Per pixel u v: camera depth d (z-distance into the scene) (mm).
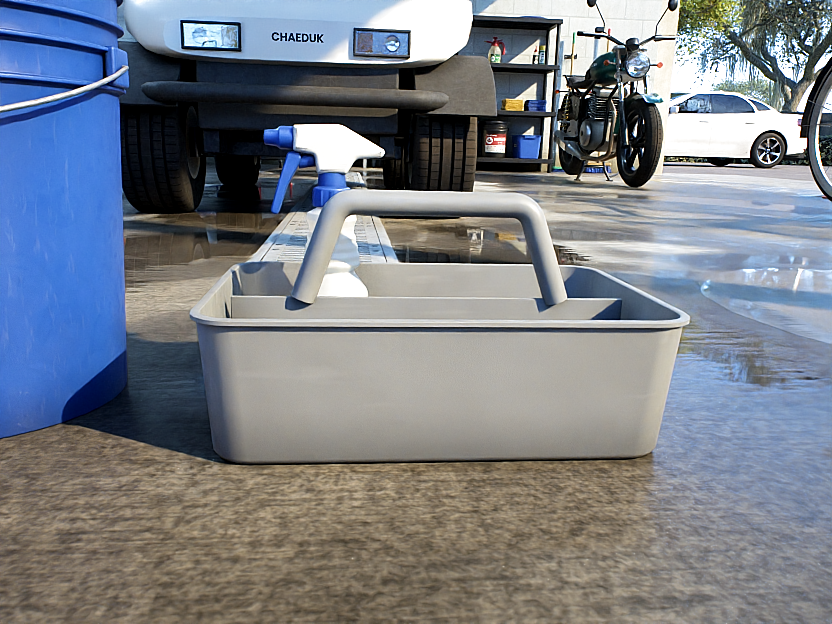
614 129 5213
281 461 535
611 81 5346
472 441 544
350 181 4523
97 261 616
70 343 598
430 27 2109
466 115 2142
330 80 2134
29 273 558
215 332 502
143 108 2124
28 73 530
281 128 645
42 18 532
